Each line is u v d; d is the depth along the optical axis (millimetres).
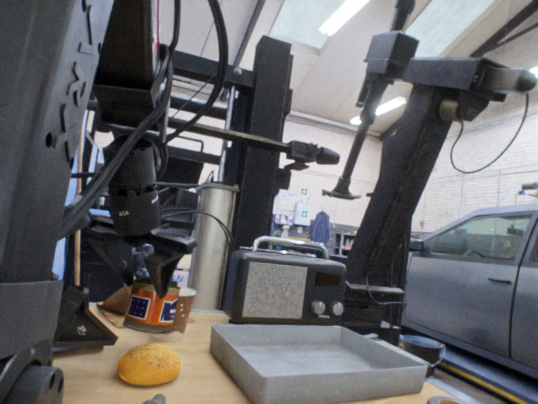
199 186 566
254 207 1315
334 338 656
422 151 1227
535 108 5595
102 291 3162
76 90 146
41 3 126
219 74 365
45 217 136
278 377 388
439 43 6551
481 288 2647
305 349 613
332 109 8207
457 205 6858
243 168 1320
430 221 7465
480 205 6355
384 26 6117
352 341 633
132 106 380
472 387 2471
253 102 1320
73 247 2960
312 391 407
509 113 6015
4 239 113
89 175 398
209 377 455
